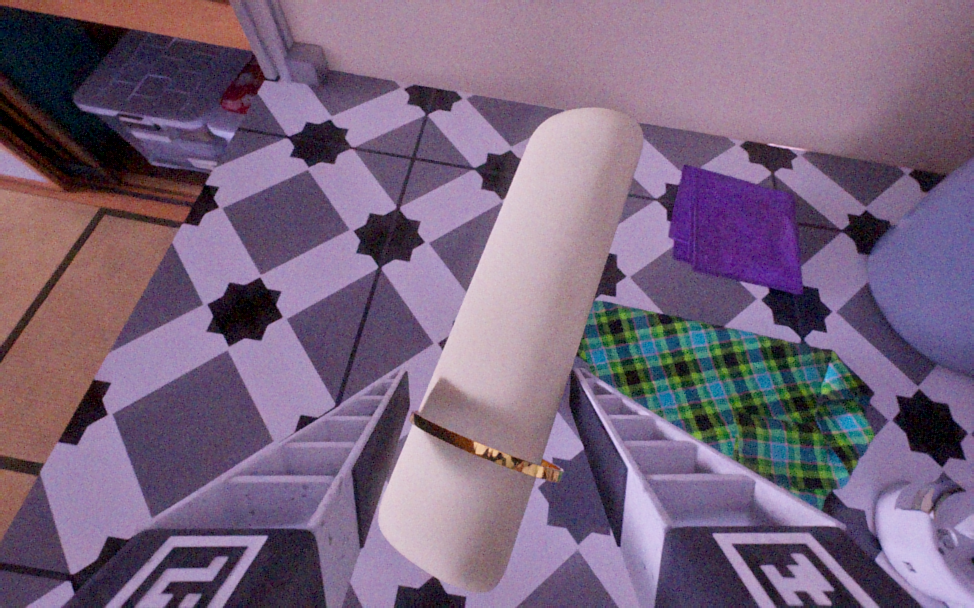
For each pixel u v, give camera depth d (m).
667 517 0.079
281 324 0.428
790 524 0.085
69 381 1.253
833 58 0.473
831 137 0.565
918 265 0.423
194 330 0.419
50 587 0.326
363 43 0.546
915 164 0.584
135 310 0.424
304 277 0.453
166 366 0.403
